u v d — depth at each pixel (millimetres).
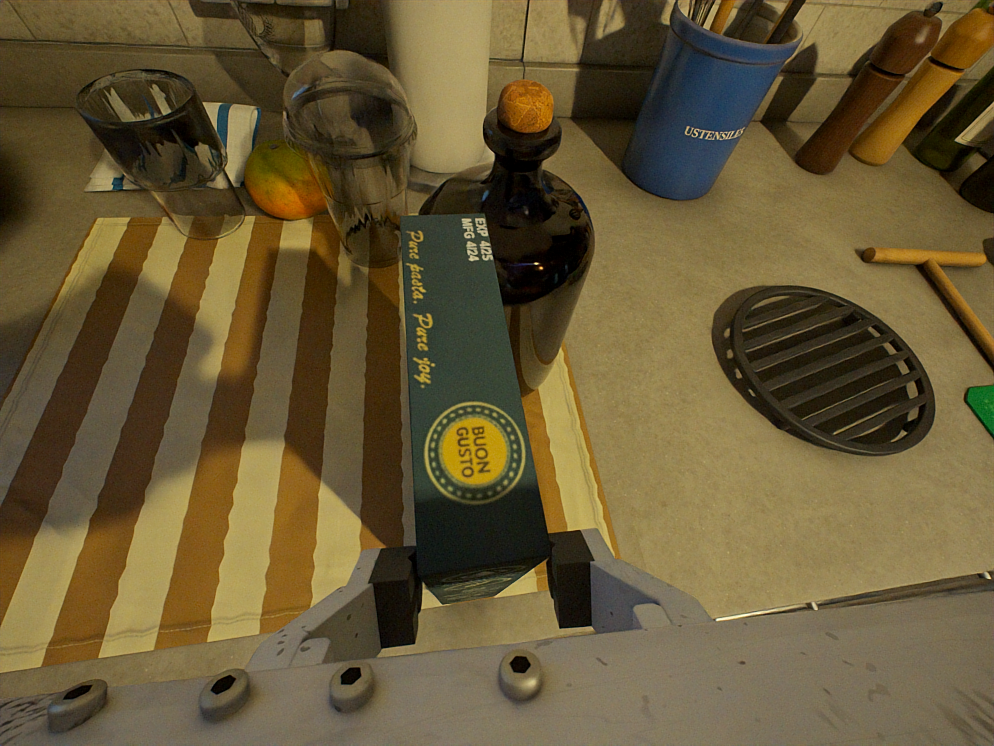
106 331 346
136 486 287
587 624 104
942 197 566
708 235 480
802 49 560
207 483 292
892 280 469
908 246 504
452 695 58
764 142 598
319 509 290
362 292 391
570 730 53
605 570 97
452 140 444
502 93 186
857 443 336
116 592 255
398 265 412
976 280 483
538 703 56
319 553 276
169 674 238
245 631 251
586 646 66
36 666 234
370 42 493
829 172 565
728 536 307
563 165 525
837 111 521
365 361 353
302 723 56
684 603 83
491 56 522
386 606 99
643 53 538
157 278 378
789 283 451
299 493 294
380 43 495
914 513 329
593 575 100
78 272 373
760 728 52
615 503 311
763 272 457
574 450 329
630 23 508
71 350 334
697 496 320
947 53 486
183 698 61
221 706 56
